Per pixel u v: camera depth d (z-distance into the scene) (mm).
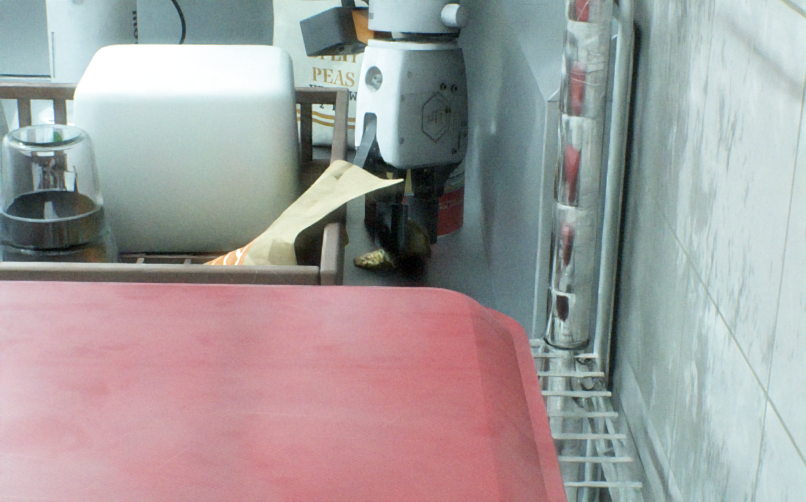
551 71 904
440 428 575
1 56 1834
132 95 1196
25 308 676
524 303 967
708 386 679
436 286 1212
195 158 1213
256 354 635
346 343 649
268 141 1214
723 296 653
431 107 1199
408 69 1173
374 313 681
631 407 873
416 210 1252
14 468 537
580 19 753
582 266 800
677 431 740
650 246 816
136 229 1227
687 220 728
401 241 1217
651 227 814
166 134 1205
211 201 1225
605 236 874
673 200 757
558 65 901
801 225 537
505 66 1124
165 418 577
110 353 632
